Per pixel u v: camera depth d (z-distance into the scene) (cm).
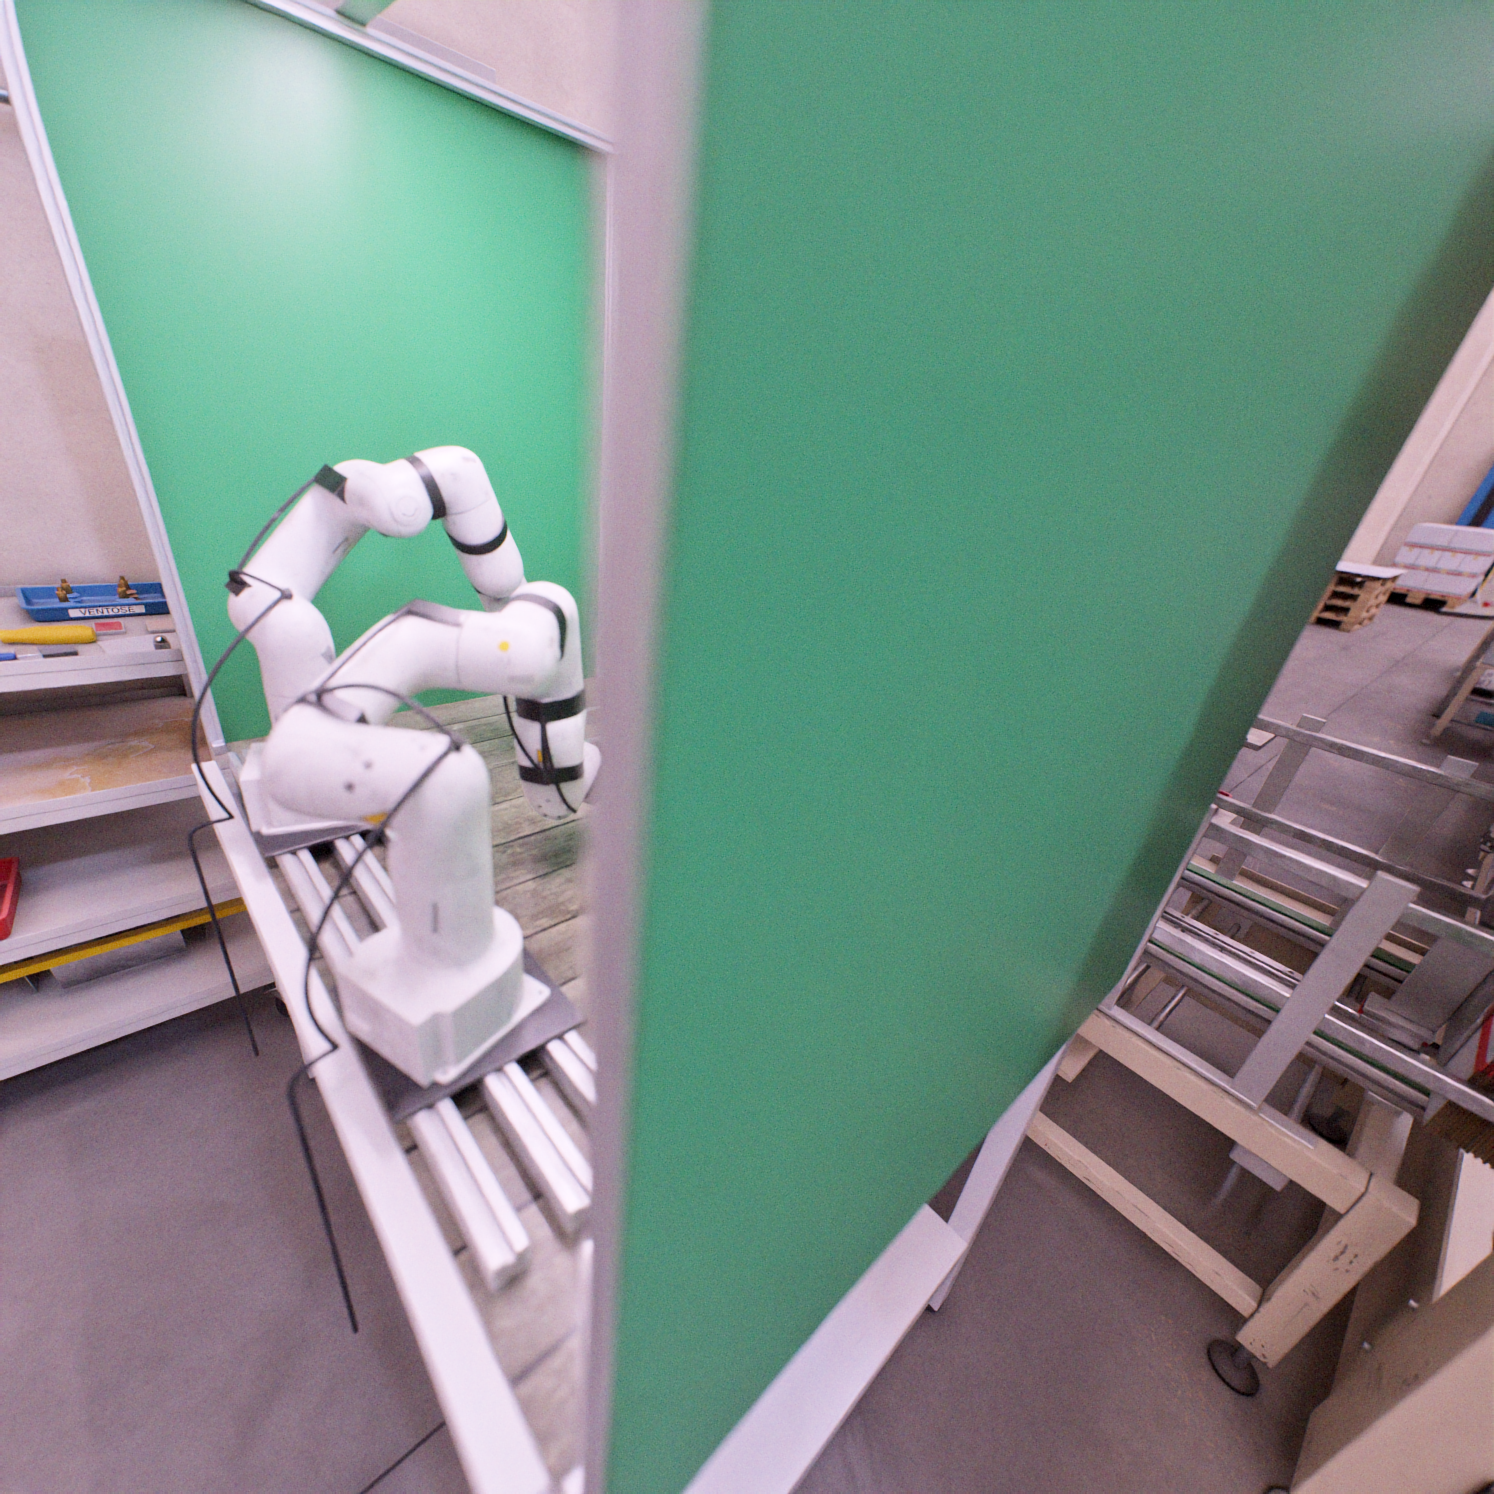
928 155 11.8
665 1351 28.3
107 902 126.3
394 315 102.6
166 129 81.8
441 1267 49.2
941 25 10.9
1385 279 32.7
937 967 31.4
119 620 125.1
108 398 85.7
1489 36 28.0
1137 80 14.7
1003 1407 109.4
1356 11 19.8
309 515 86.3
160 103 80.8
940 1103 44.1
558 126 105.3
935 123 11.6
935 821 24.1
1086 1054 136.2
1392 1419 82.9
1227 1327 123.6
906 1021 31.7
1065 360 17.4
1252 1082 103.6
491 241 107.0
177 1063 145.5
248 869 84.9
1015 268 14.6
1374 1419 84.9
